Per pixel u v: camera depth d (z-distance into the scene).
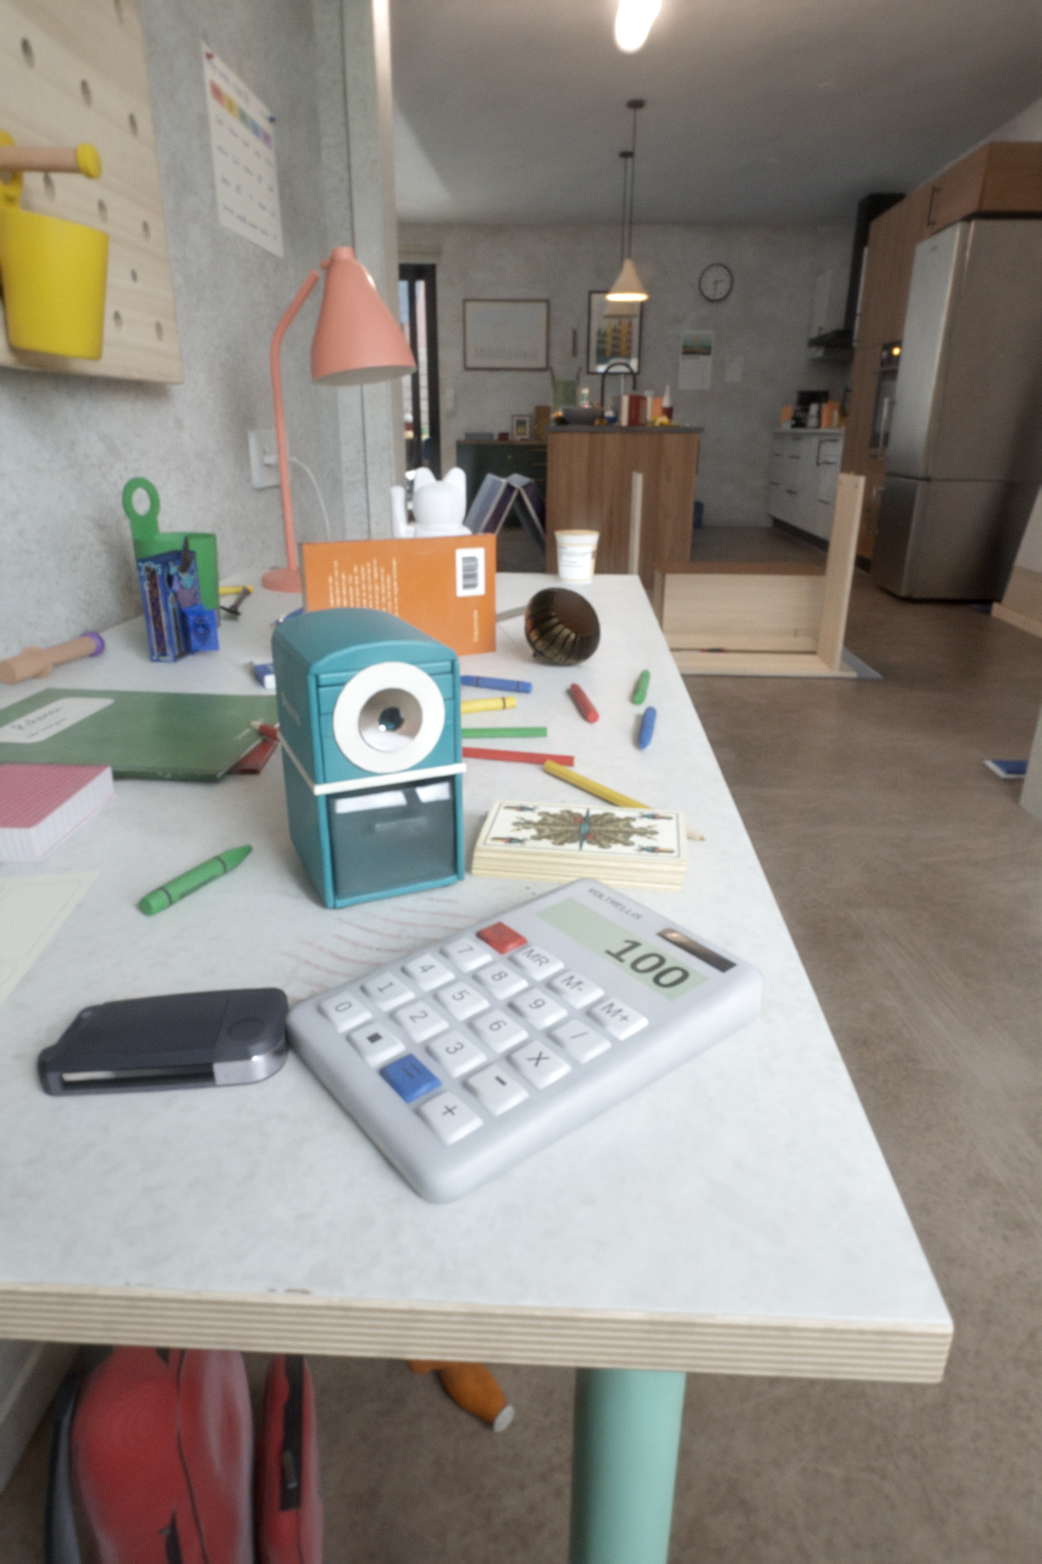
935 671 3.617
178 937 0.380
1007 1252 1.059
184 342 1.157
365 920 0.395
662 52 4.334
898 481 5.075
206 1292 0.226
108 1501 0.570
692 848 0.465
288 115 1.543
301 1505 0.663
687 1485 0.822
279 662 0.410
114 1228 0.242
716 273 8.116
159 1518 0.589
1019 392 4.601
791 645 3.920
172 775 0.538
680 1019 0.301
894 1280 0.230
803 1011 0.336
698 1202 0.252
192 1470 0.603
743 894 0.420
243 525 1.382
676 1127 0.279
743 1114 0.285
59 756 0.561
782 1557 0.770
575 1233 0.242
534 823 0.453
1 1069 0.301
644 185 6.725
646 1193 0.255
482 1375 0.876
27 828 0.436
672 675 0.790
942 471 4.754
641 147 5.812
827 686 3.390
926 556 4.916
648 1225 0.245
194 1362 0.627
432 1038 0.296
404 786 0.474
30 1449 0.845
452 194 7.044
